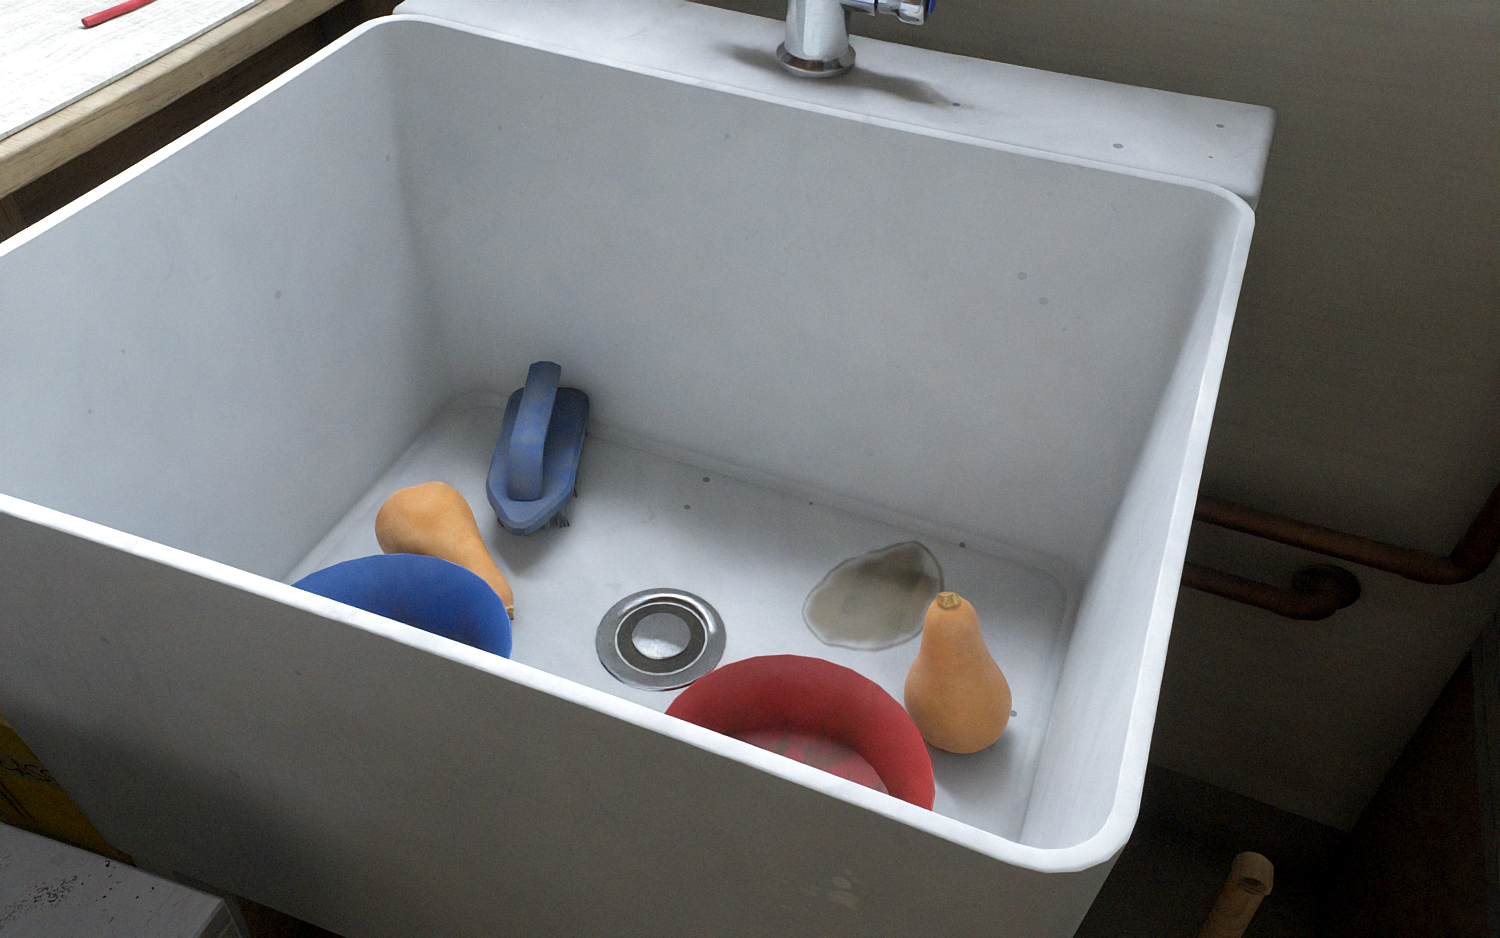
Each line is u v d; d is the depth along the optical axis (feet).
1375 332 3.156
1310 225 3.045
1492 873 3.085
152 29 2.530
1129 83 2.987
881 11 2.595
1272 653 3.932
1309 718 4.046
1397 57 2.763
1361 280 3.086
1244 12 2.809
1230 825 4.510
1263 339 3.271
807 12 2.610
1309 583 3.694
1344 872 4.225
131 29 2.524
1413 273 3.033
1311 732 4.081
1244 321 3.258
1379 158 2.899
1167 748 4.384
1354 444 3.370
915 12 2.550
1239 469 3.548
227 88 2.946
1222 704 4.151
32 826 4.097
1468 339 3.088
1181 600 3.933
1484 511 3.216
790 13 2.644
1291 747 4.156
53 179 2.591
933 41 3.096
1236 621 3.904
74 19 2.538
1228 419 3.458
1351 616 3.731
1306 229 3.054
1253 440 3.472
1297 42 2.809
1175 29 2.879
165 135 2.816
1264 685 4.029
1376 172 2.920
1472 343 3.091
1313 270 3.111
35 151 2.229
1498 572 3.464
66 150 2.283
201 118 2.897
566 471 3.044
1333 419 3.345
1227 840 4.567
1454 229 2.941
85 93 2.339
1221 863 4.562
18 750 3.600
